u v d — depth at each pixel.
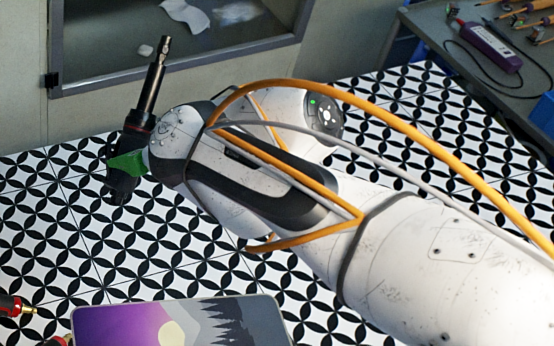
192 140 0.719
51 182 1.443
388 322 0.536
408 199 0.565
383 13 2.402
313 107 0.749
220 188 0.667
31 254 1.323
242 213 0.762
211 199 0.755
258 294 1.260
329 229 0.563
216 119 0.711
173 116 0.754
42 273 1.294
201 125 0.723
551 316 0.454
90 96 1.891
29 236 1.351
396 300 0.520
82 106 1.908
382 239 0.543
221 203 0.756
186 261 1.310
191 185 0.740
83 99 1.890
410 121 1.555
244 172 0.649
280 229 0.612
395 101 1.599
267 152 0.642
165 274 1.291
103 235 1.352
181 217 1.380
